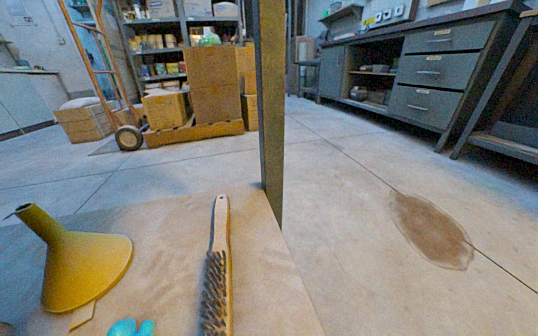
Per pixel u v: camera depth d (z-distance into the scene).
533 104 0.816
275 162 0.316
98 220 0.268
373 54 1.750
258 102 0.277
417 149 1.068
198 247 0.231
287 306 0.165
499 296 0.313
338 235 0.515
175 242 0.237
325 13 2.309
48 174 0.871
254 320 0.154
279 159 0.315
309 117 1.783
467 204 0.585
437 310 0.308
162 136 1.158
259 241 0.243
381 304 0.333
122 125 1.096
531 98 0.820
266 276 0.196
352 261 0.433
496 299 0.309
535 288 0.315
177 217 0.282
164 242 0.236
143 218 0.277
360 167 0.876
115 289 0.173
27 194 0.696
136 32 2.431
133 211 0.291
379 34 1.218
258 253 0.225
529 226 0.467
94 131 1.362
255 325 0.150
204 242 0.239
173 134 1.177
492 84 0.690
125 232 0.248
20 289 0.163
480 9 0.653
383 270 0.401
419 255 0.426
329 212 0.606
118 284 0.178
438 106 0.942
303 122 1.614
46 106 2.104
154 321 0.149
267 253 0.225
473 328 0.273
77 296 0.151
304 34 3.274
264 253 0.225
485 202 0.586
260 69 0.231
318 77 2.321
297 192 0.716
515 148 0.660
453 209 0.568
